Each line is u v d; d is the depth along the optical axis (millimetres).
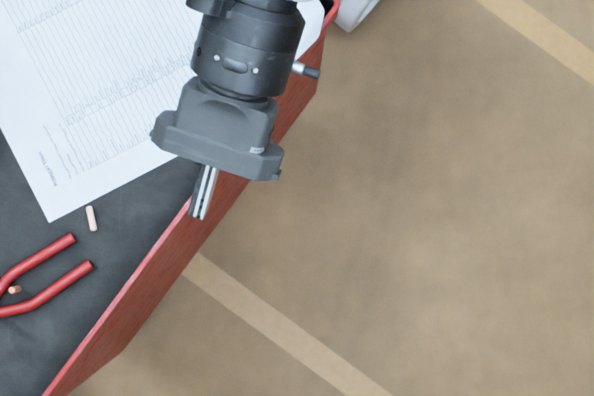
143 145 1141
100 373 2005
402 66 2017
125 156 1141
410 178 2013
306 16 1127
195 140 846
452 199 2012
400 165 2013
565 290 2008
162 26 1144
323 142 2014
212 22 801
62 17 1144
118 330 1468
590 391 2004
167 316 2007
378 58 2018
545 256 2010
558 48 2018
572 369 2005
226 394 2004
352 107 2016
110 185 1140
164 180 1141
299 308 2008
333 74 2017
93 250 1139
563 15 2019
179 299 2008
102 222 1140
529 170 2013
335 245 2010
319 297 2008
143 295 1451
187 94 834
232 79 804
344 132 2015
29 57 1143
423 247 2010
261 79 809
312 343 2006
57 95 1142
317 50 1328
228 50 797
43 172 1140
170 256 1420
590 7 2020
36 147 1141
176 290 2009
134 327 1726
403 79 2017
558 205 2012
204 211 887
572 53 2018
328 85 2017
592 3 2020
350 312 2008
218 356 2006
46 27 1144
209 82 829
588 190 2012
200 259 2009
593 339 2006
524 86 2017
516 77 2017
